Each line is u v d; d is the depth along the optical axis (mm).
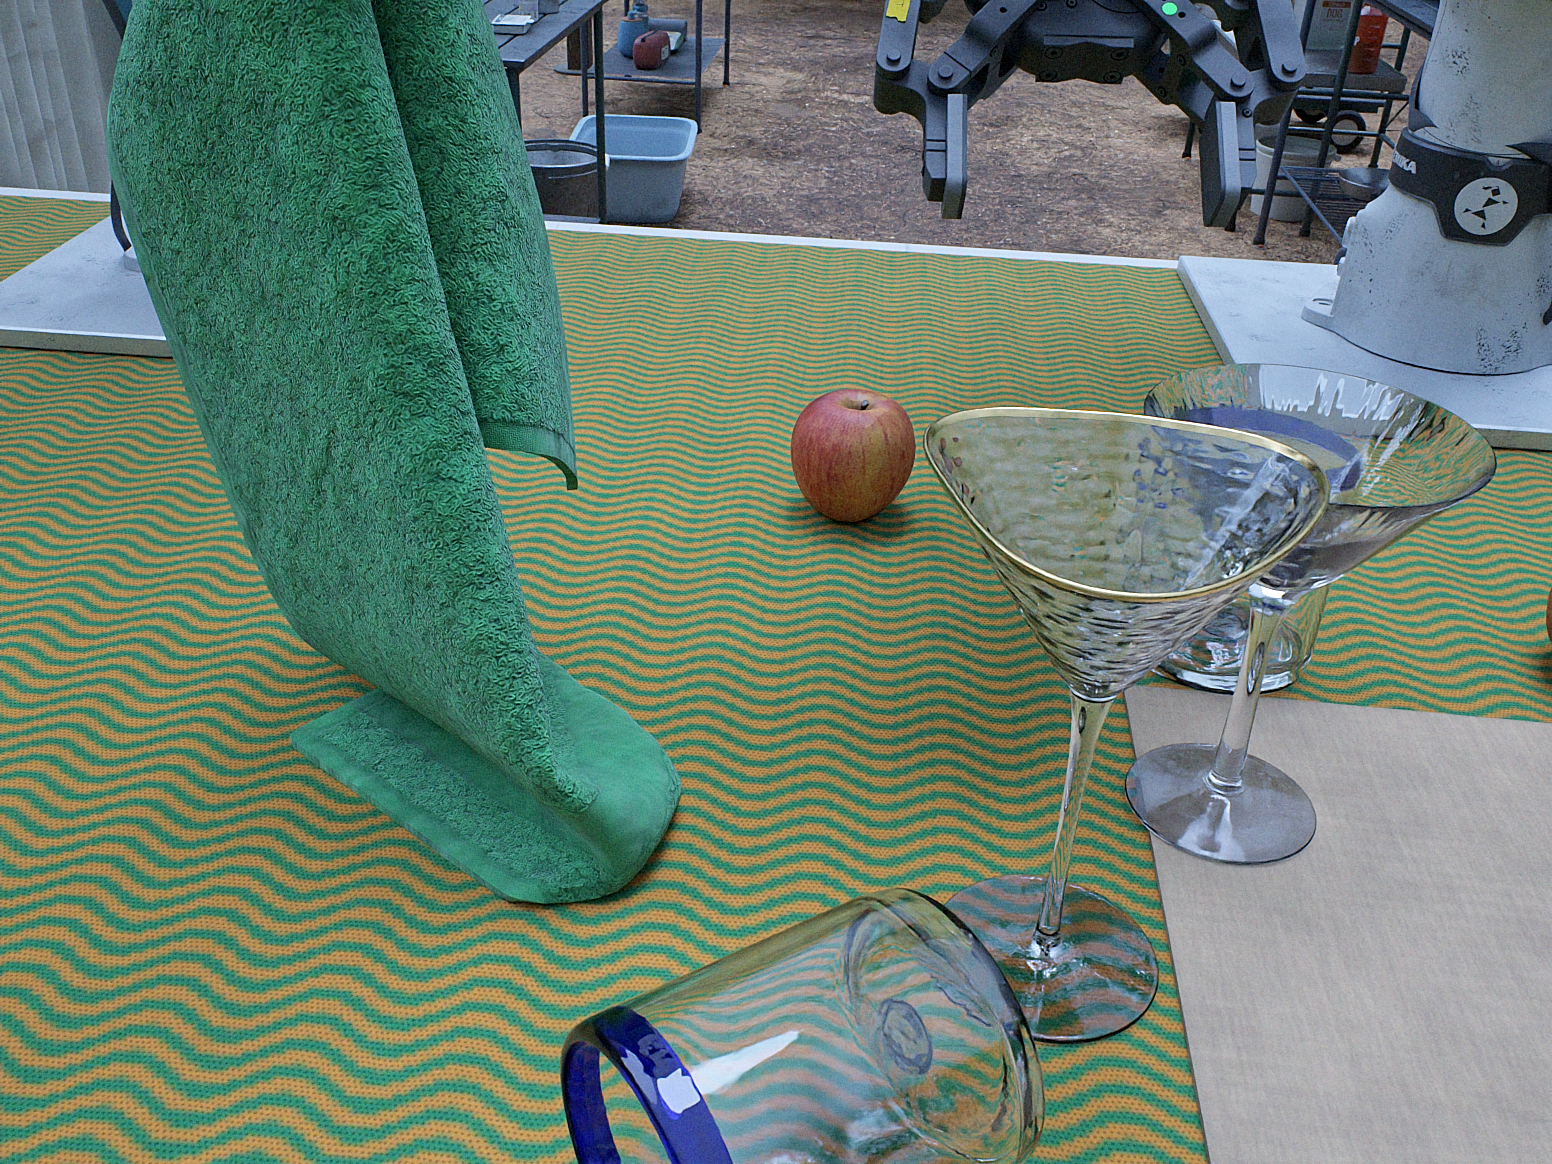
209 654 646
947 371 971
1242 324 1030
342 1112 438
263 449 529
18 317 947
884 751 605
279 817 553
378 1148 427
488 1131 434
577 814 497
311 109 441
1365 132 4892
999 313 1073
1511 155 905
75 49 1871
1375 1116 448
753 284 1107
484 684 484
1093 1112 449
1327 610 719
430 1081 449
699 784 581
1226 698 643
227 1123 433
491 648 479
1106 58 500
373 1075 450
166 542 731
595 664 652
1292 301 1078
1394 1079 461
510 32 2775
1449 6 901
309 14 432
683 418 887
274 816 554
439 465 466
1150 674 663
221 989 478
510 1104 443
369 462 481
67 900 510
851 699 636
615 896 523
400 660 526
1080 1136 441
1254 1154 434
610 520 770
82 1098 438
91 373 910
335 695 623
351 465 491
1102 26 495
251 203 470
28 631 656
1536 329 964
